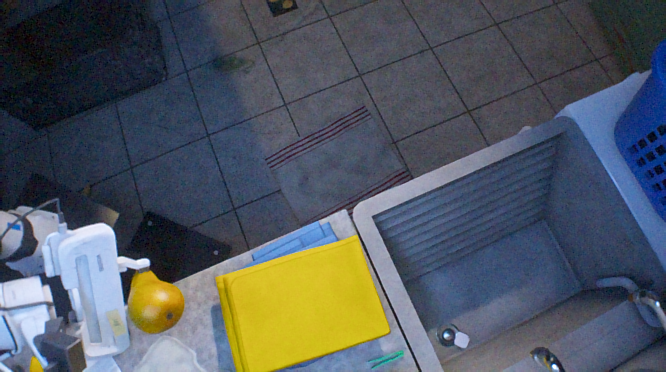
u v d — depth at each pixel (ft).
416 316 2.641
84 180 5.940
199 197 5.845
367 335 2.448
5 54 5.335
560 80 6.391
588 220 3.174
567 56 6.532
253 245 5.633
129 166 6.004
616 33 6.345
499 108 6.240
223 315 2.505
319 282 2.568
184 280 2.719
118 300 1.777
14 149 6.129
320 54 6.552
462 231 3.431
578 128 3.037
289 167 5.959
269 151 6.052
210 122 6.203
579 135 3.019
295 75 6.438
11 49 5.358
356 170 5.937
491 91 6.330
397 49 6.571
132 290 1.704
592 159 2.960
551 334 2.780
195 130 6.168
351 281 2.562
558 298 3.596
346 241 2.650
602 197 2.913
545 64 6.482
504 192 3.320
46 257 1.552
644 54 5.875
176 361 2.559
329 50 6.574
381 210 2.855
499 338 3.376
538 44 6.600
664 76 2.204
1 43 5.404
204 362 2.561
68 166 6.013
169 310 1.676
